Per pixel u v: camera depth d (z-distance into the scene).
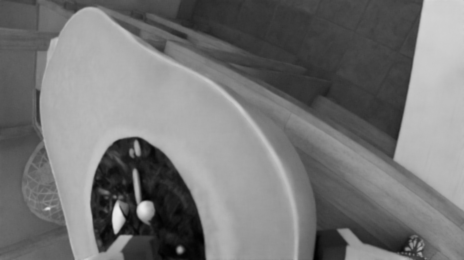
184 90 0.100
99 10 0.133
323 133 0.382
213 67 0.467
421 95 0.343
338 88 1.181
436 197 0.310
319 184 0.407
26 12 0.934
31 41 0.419
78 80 0.145
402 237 0.348
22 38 0.404
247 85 0.436
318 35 1.161
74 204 0.152
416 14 0.891
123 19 0.894
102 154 0.132
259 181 0.086
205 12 1.496
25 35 0.405
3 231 0.779
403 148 0.379
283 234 0.083
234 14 1.387
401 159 0.385
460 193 0.341
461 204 0.343
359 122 1.059
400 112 1.047
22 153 1.091
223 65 0.458
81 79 0.143
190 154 0.100
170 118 0.105
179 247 0.107
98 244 0.140
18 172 0.999
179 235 0.110
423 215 0.323
